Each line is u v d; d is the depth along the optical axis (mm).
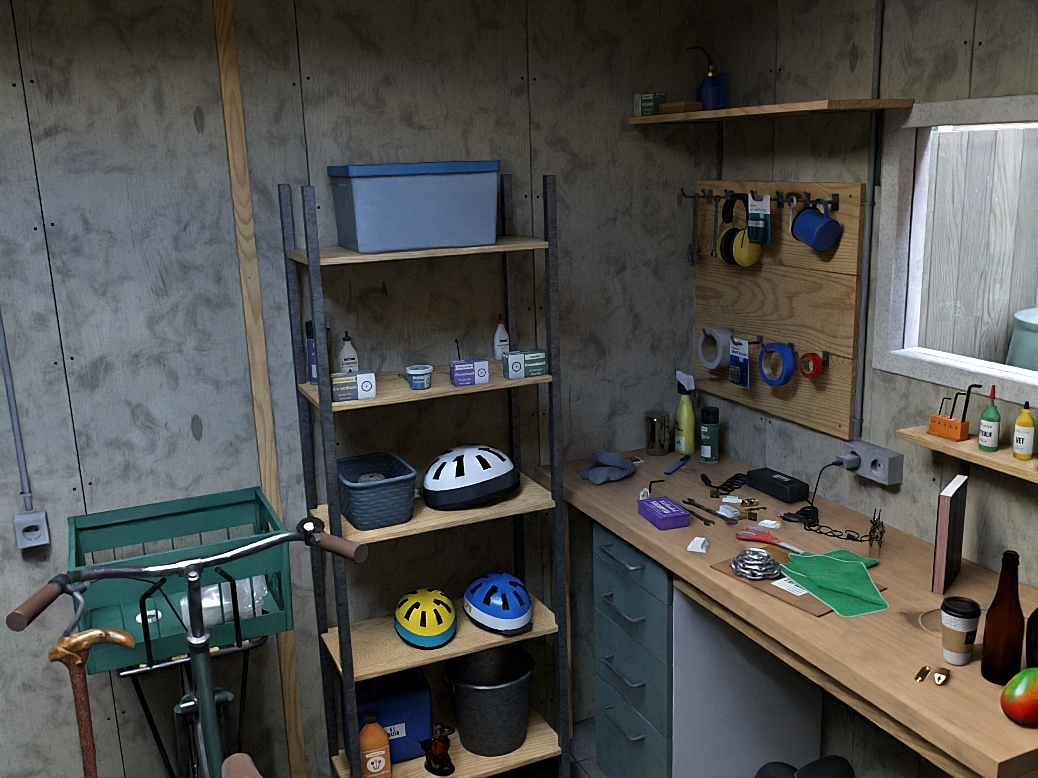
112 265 2280
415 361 2639
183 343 2382
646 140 2791
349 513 2439
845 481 2455
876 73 2175
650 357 2948
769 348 2539
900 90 2137
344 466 2570
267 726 2679
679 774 2444
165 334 2360
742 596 1992
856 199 2272
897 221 2191
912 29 2086
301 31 2347
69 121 2183
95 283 2273
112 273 2284
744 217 2658
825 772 2209
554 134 2671
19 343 2233
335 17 2372
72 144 2195
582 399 2879
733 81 2657
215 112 2305
